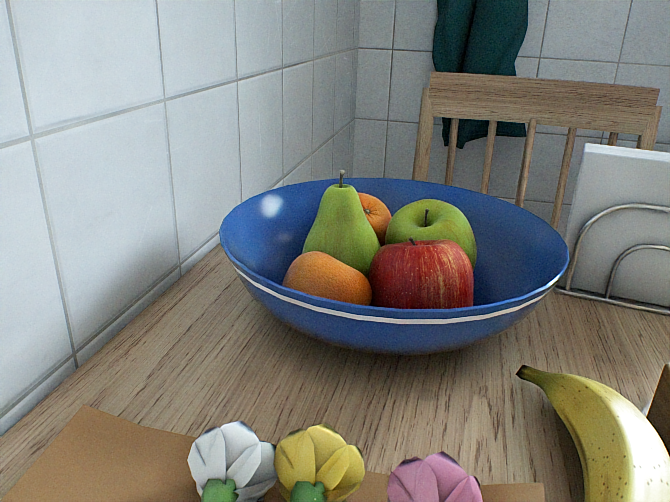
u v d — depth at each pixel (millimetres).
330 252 407
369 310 301
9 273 305
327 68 930
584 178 448
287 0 694
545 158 1153
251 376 362
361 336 320
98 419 307
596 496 247
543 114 929
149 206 440
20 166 303
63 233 345
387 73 1163
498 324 328
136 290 437
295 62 758
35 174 315
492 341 410
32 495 256
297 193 506
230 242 407
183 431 313
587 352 400
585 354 397
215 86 528
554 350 401
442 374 371
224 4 523
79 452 286
